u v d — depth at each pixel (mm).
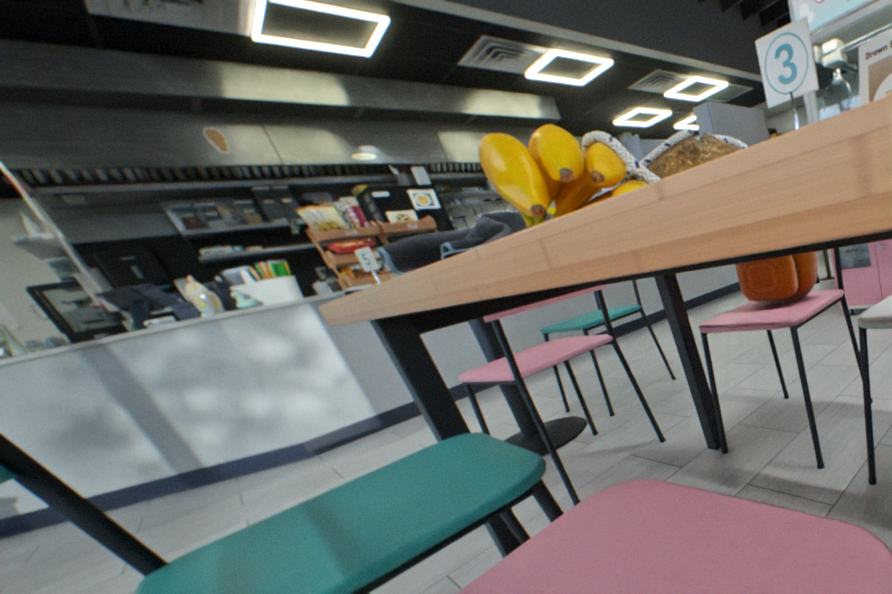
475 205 5521
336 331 2491
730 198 175
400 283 456
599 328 3846
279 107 3346
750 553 354
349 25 2934
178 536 1765
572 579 369
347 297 616
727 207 177
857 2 2133
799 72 547
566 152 310
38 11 2285
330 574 454
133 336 2080
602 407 2187
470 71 3914
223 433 2298
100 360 2096
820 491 1152
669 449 1578
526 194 297
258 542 560
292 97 3288
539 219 437
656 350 3153
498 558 1170
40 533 2164
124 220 3508
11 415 2086
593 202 444
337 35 3010
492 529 923
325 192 4355
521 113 4617
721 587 326
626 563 374
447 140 4388
